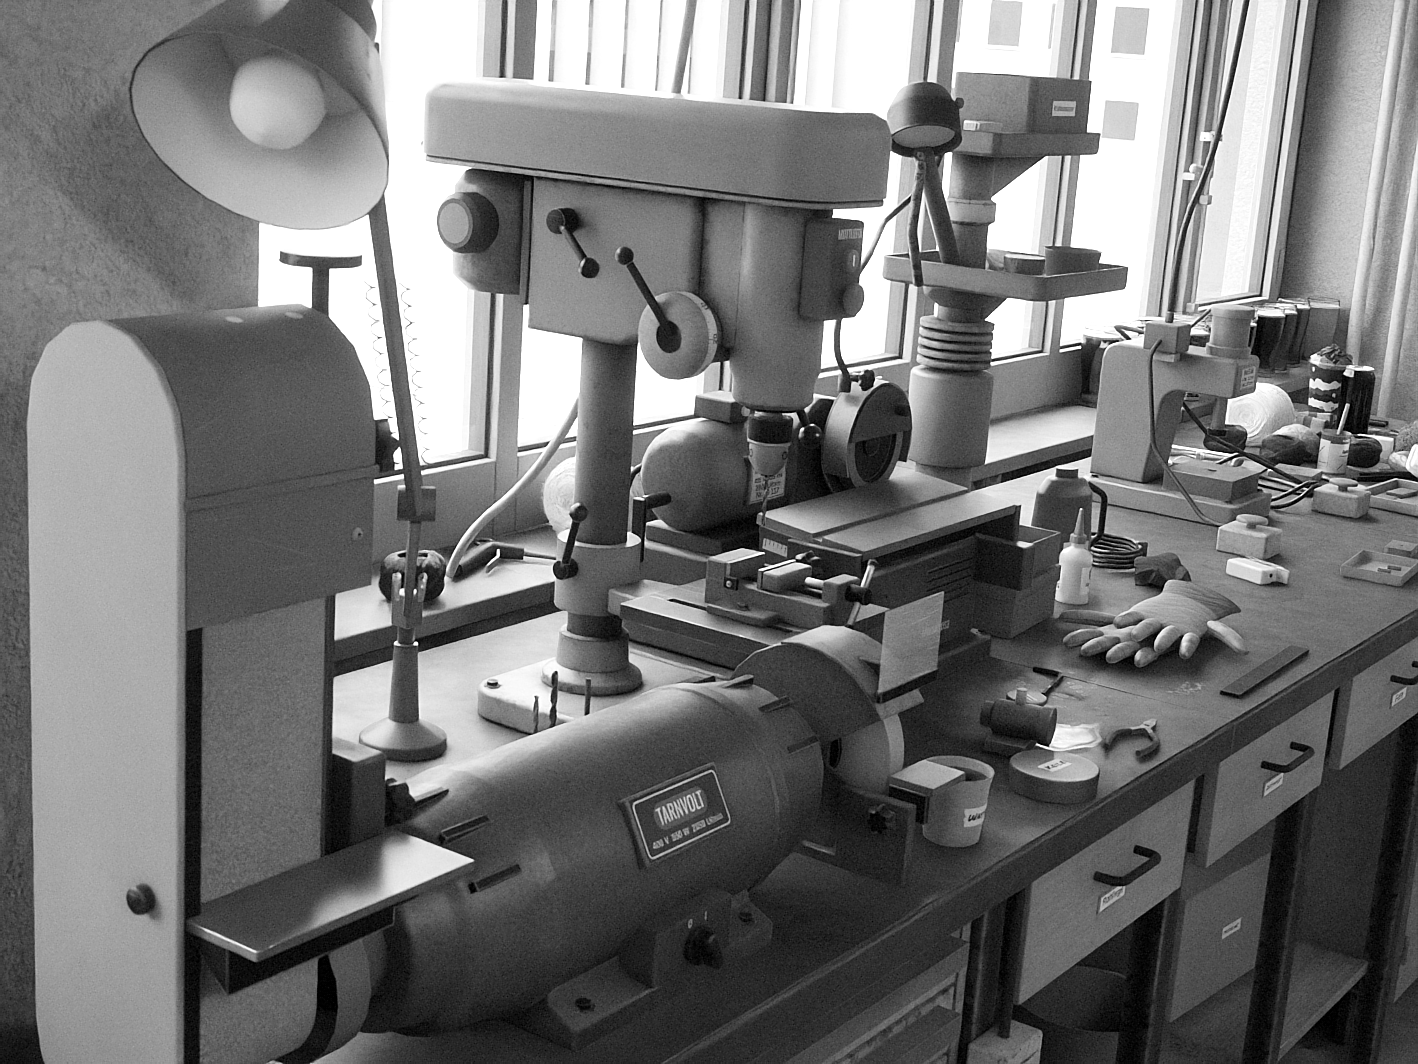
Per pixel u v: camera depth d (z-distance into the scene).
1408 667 2.985
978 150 2.668
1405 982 3.430
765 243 1.951
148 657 1.164
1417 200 4.833
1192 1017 3.083
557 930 1.452
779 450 2.025
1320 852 3.426
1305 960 3.308
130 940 1.216
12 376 1.315
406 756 2.045
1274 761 2.560
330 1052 1.363
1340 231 5.012
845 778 1.869
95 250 1.348
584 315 2.087
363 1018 1.353
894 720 1.846
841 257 1.942
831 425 2.392
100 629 1.186
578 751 1.556
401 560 2.465
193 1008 1.217
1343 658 2.646
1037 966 2.065
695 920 1.575
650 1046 1.508
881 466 2.477
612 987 1.541
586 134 2.013
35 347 1.324
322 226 1.213
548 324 2.117
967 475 2.837
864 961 1.707
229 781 1.224
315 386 1.203
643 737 1.606
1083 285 2.743
